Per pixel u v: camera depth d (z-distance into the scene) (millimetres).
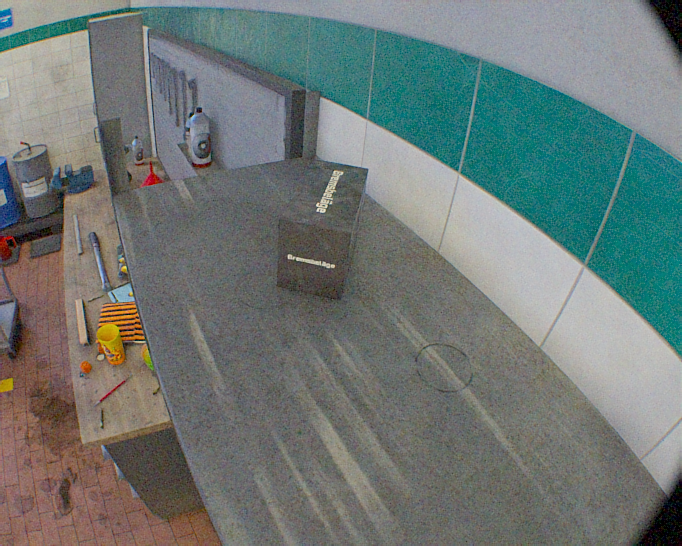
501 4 324
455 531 247
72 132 3524
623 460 264
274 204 625
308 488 287
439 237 531
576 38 261
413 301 462
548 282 375
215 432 326
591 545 204
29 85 3032
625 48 214
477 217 457
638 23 189
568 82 291
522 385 359
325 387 367
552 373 368
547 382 359
